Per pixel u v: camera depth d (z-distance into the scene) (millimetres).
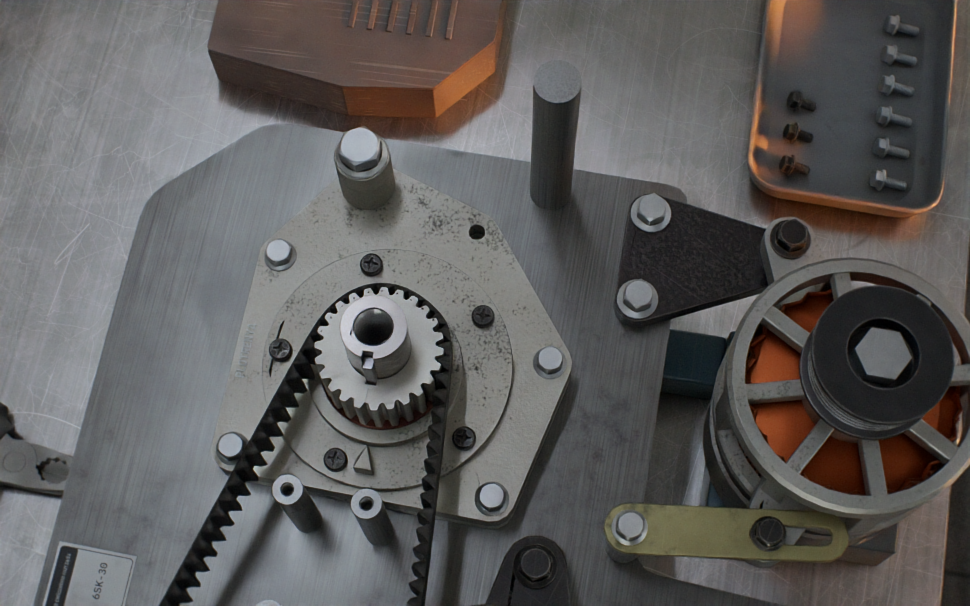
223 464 695
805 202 870
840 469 661
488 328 712
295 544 702
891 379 617
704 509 668
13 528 810
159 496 710
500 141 891
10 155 889
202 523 705
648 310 729
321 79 861
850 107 894
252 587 695
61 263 864
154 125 895
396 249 727
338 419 690
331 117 897
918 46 909
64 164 887
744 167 884
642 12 921
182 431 721
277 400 661
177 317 741
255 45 869
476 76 892
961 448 649
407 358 663
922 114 891
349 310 643
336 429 689
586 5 923
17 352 845
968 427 655
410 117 896
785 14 916
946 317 672
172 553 700
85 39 916
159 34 917
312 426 696
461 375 697
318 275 722
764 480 677
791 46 909
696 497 815
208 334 738
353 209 740
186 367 732
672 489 817
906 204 870
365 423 685
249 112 898
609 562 698
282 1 880
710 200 877
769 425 670
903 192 874
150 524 705
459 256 731
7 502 815
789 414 669
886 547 762
